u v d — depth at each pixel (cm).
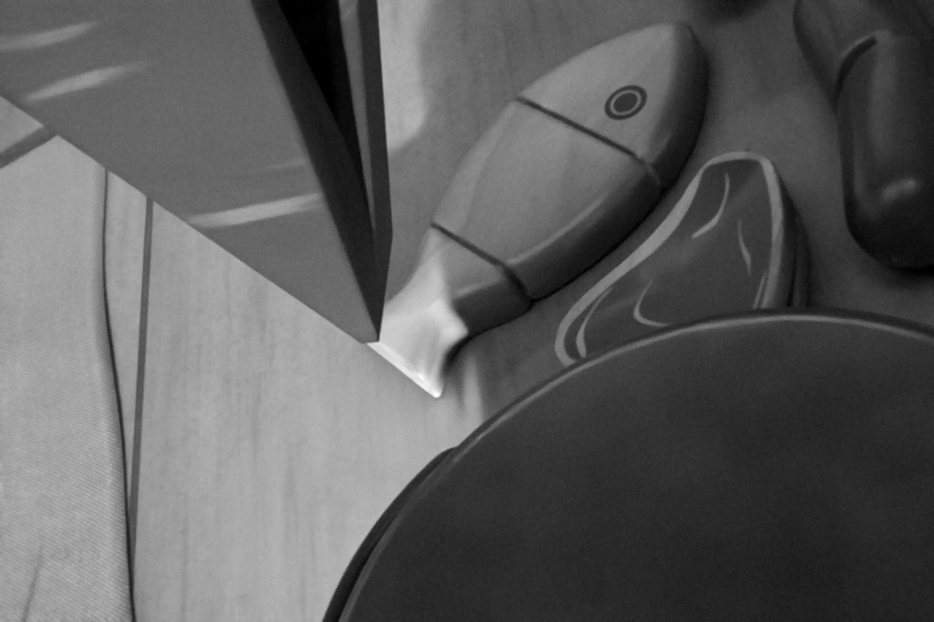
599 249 39.4
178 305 45.8
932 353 22.4
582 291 39.4
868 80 35.5
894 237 33.7
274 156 8.4
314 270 10.1
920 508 21.1
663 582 22.2
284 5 9.7
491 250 39.5
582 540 23.2
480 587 23.5
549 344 38.9
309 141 8.4
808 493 22.0
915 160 33.6
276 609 37.8
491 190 40.8
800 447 22.5
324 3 9.6
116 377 45.2
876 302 35.4
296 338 42.9
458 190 41.3
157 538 40.8
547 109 41.8
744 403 23.3
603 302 36.2
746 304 34.2
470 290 39.2
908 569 20.7
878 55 35.7
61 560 41.7
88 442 43.9
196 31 7.1
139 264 47.8
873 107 34.9
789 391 23.1
